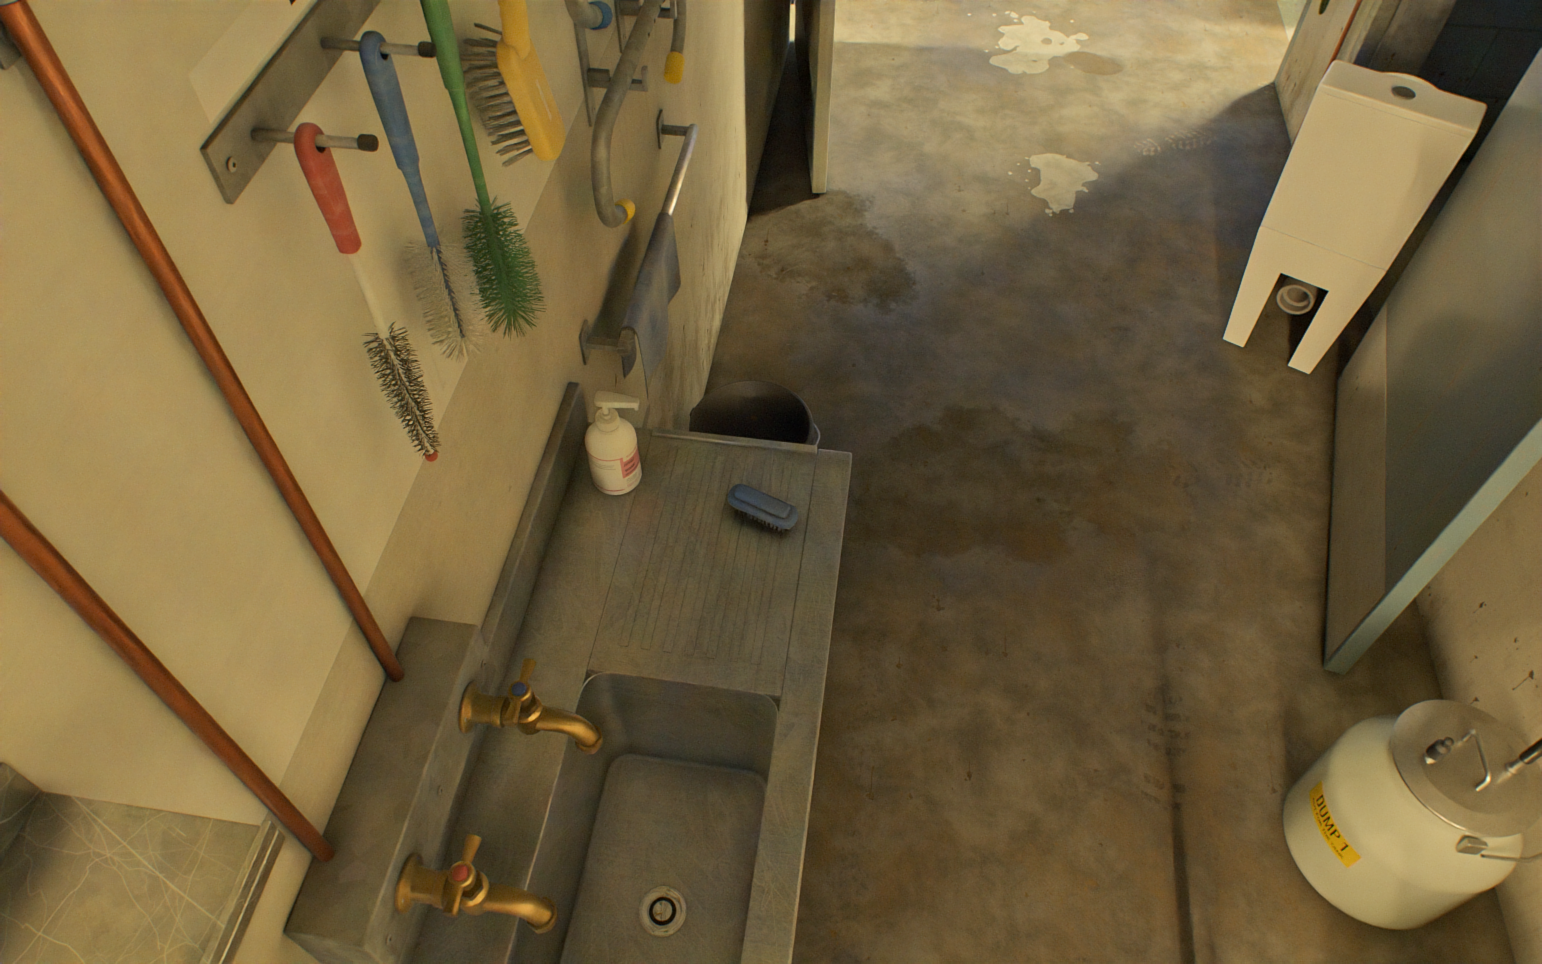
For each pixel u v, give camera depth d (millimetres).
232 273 739
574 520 1540
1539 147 2012
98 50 593
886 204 3422
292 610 870
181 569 719
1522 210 2007
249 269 758
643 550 1507
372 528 998
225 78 706
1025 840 2147
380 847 958
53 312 582
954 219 3372
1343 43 3268
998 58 3954
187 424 708
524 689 1043
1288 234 2712
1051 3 4200
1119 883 2093
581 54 1459
